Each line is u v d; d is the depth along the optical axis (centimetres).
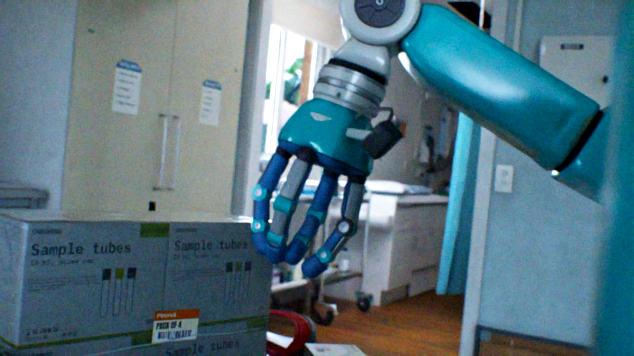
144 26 294.4
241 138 369.7
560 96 55.7
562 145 55.4
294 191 55.9
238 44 354.2
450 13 57.3
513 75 56.2
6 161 281.8
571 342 289.1
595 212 285.8
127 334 68.2
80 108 268.1
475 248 308.2
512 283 301.3
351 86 57.6
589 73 280.4
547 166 57.6
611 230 15.2
